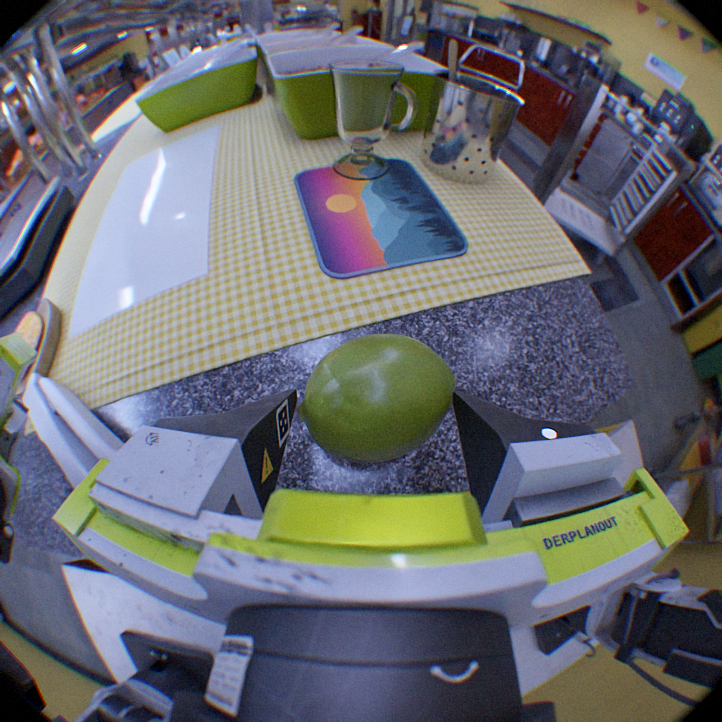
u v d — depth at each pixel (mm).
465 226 286
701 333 1175
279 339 229
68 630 458
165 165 331
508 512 65
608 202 1647
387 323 240
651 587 91
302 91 243
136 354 218
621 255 1607
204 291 243
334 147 335
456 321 244
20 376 72
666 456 1057
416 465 202
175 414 204
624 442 274
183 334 227
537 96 1667
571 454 63
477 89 244
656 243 1312
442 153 285
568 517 55
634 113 492
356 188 295
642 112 870
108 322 229
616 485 59
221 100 371
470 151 265
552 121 1716
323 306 241
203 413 206
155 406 205
